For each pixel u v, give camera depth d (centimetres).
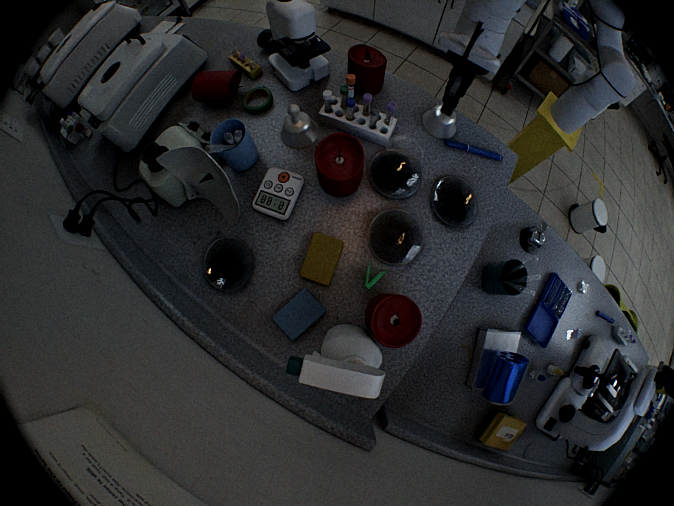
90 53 46.8
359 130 51.2
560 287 59.3
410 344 48.4
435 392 58.2
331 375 25.2
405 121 54.0
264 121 54.4
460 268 50.0
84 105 37.5
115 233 45.6
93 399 13.6
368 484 26.9
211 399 28.2
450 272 50.0
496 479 39.7
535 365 58.1
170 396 23.2
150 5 143.6
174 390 24.7
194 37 59.8
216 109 55.2
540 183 145.4
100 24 40.4
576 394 52.2
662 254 136.1
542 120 54.1
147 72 41.2
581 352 56.6
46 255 21.4
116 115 40.4
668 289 130.0
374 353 34.7
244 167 51.6
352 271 50.2
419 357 59.5
